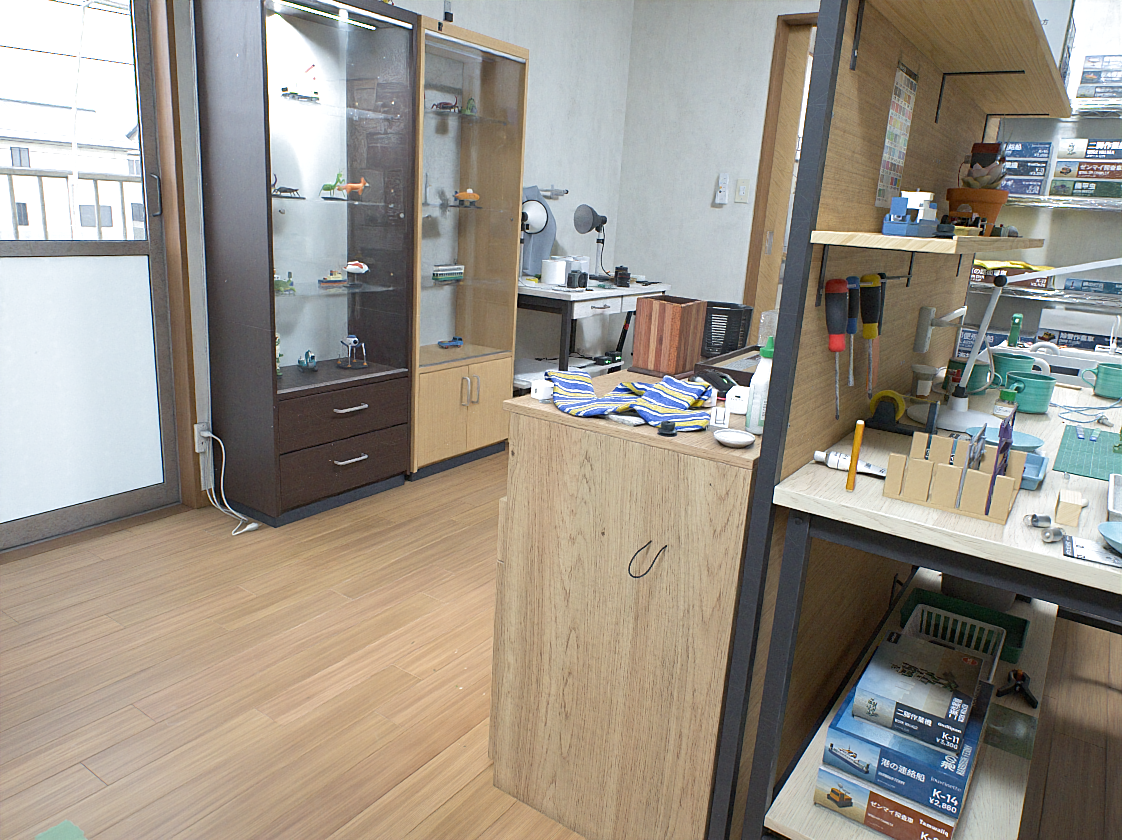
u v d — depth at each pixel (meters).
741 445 1.142
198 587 2.188
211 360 2.614
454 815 1.441
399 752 1.594
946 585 1.967
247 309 2.456
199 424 2.637
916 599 1.923
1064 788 1.616
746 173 4.112
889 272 1.411
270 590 2.198
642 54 4.314
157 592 2.148
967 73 1.427
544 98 3.823
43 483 2.383
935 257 1.739
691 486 1.164
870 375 1.252
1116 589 0.886
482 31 3.390
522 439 1.327
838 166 1.053
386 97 2.754
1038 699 1.562
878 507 1.036
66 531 2.457
